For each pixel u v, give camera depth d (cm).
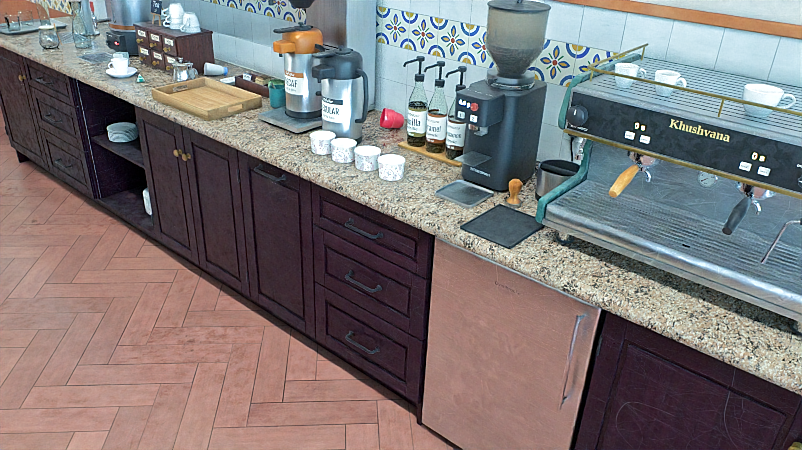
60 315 299.6
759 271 164.0
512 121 206.4
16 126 422.6
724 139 150.2
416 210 205.0
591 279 173.0
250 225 274.4
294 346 286.5
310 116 267.9
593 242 177.9
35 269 332.7
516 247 186.7
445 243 202.6
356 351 256.4
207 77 327.3
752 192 154.9
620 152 191.3
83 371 267.1
